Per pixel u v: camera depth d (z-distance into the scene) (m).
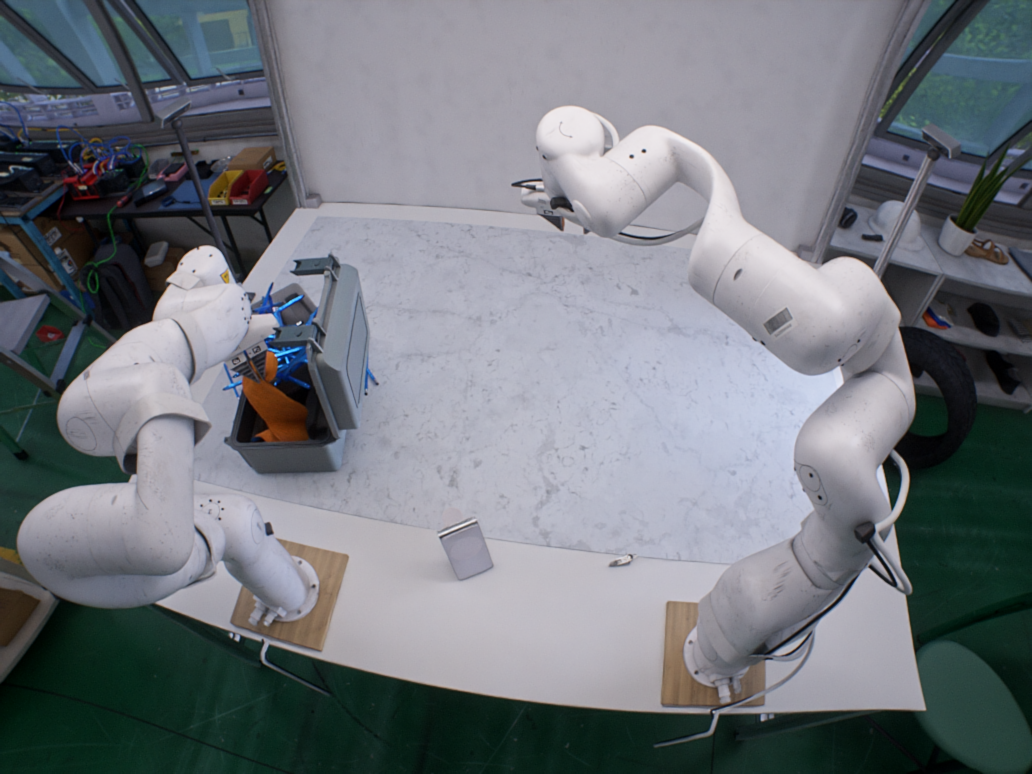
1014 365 2.385
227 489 1.040
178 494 0.419
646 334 1.325
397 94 1.377
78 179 2.122
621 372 1.248
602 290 1.422
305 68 1.328
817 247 1.497
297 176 1.576
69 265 2.376
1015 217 1.928
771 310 0.434
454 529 0.870
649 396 1.206
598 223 0.560
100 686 1.471
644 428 1.152
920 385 2.298
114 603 0.425
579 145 0.554
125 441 0.402
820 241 1.478
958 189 2.937
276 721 1.473
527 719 1.531
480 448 1.117
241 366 0.867
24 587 1.549
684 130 1.348
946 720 1.086
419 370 1.244
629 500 1.046
